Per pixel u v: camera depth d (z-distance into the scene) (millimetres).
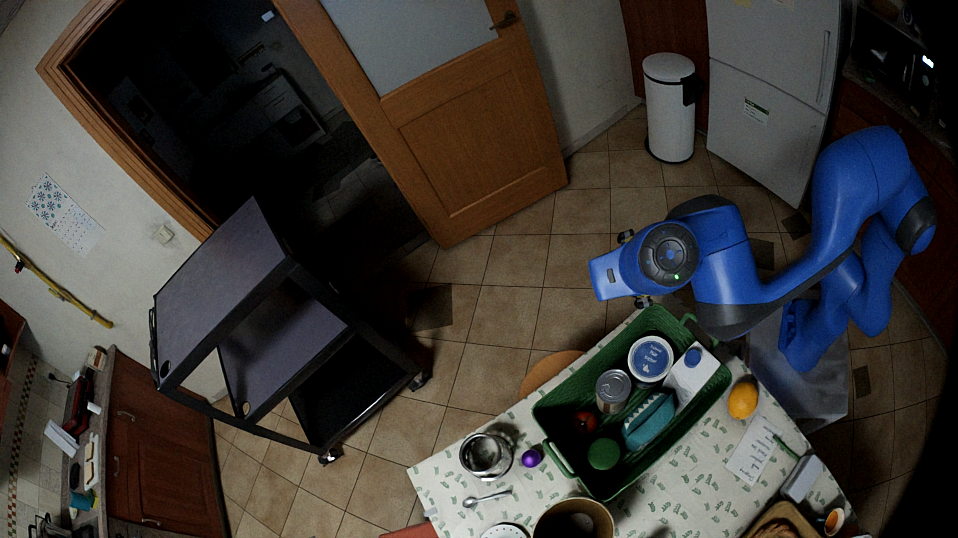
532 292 1827
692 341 597
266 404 1245
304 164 3849
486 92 1628
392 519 1390
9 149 899
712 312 346
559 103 2007
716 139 1621
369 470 1594
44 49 797
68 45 850
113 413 1417
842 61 695
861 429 557
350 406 1645
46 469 1051
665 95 1555
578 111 2097
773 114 1127
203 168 5849
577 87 1986
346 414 1626
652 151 1945
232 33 3282
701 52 1421
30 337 1374
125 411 1509
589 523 571
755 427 502
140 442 1475
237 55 3452
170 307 1230
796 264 289
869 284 307
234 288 1087
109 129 1140
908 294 584
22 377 1244
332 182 3334
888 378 546
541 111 1749
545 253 1929
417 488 785
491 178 1975
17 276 1183
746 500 419
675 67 1472
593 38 1815
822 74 702
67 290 1393
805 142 1006
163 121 5797
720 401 586
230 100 3445
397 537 955
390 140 1678
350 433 1764
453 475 774
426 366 1835
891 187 165
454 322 1924
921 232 132
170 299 1268
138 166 1289
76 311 1477
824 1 511
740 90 1253
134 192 1349
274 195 3735
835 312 439
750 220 1422
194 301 1163
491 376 1655
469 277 2056
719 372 539
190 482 1596
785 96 998
